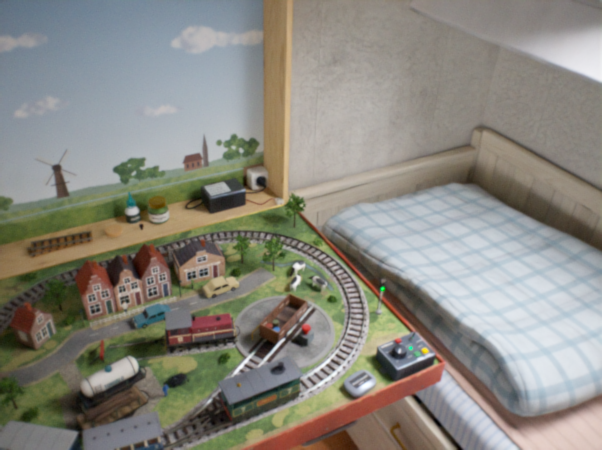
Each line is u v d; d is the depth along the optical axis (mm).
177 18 1598
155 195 1859
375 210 1984
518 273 1719
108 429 1108
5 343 1392
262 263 1663
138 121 1702
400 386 1317
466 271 1722
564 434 1419
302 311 1435
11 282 1572
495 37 1656
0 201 1635
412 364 1315
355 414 1289
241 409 1188
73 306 1502
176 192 1890
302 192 2082
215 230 1790
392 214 1977
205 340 1365
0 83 1476
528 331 1520
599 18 1436
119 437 1095
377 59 1993
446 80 2194
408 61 2061
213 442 1185
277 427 1217
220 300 1532
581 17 1472
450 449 1534
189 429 1204
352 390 1275
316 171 2129
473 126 2399
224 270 1606
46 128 1589
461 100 2287
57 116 1586
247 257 1684
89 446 1078
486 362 1512
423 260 1751
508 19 1635
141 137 1732
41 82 1521
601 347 1483
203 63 1702
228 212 1873
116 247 1709
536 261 1768
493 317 1559
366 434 1952
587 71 1431
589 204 1986
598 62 1415
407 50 2033
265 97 1845
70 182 1702
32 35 1453
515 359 1403
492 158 2345
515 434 1411
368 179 2182
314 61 1880
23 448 1075
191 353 1379
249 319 1471
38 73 1506
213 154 1880
